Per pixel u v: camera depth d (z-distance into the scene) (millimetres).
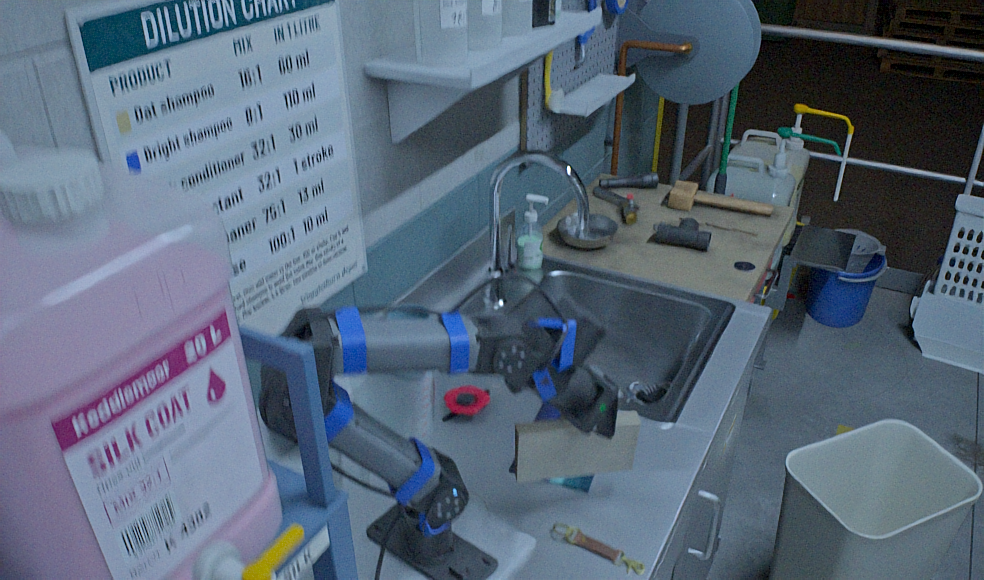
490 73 1200
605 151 2357
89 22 809
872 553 1621
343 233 1290
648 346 1763
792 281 3407
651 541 1113
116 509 569
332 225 1259
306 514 781
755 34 2134
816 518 1712
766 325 1622
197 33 938
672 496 1187
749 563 2154
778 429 2632
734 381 1429
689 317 1682
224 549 666
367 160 1314
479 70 1168
